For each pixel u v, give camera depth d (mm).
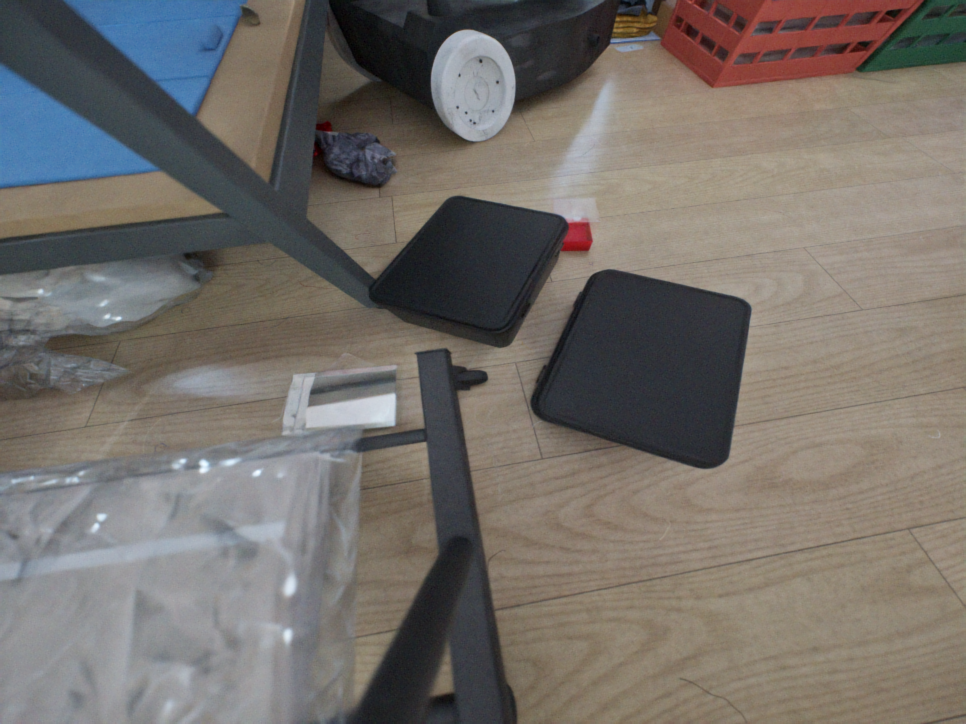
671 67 820
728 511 334
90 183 234
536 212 416
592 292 352
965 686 268
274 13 394
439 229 407
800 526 326
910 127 669
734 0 657
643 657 281
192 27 365
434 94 550
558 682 274
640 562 314
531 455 365
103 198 225
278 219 247
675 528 328
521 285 358
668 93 756
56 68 135
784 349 424
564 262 505
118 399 407
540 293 476
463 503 240
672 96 749
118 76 147
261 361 430
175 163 187
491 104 616
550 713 265
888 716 261
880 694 267
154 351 440
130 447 377
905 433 369
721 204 564
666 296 349
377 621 296
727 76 742
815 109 710
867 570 308
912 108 705
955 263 490
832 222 538
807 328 439
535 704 268
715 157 631
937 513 330
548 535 327
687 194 579
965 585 301
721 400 292
